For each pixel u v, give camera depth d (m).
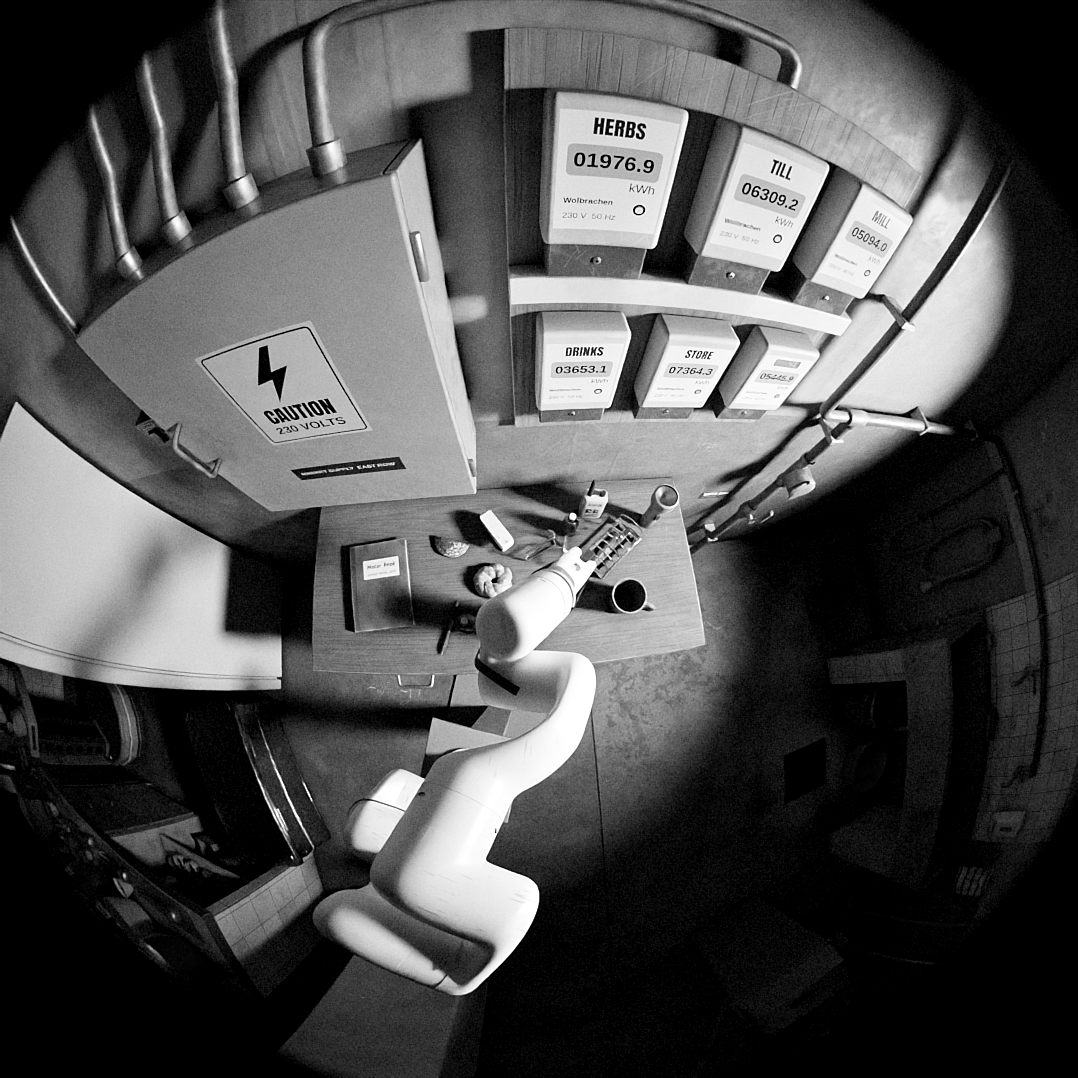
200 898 0.490
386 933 0.162
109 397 0.385
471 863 0.214
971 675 0.800
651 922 1.046
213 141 0.139
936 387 0.609
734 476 1.081
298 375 0.353
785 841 1.192
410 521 0.972
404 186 0.209
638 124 0.198
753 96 0.167
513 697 0.391
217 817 1.081
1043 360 0.326
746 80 0.151
